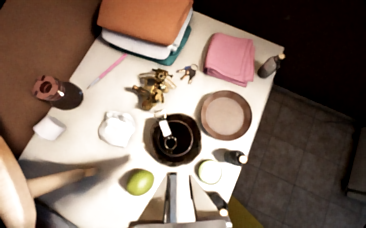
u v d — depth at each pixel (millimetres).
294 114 1395
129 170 445
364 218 1227
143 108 446
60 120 470
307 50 937
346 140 1356
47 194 428
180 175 445
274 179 1283
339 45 825
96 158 450
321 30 797
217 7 935
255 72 511
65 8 407
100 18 418
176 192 415
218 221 132
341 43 810
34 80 412
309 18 771
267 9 820
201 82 501
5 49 326
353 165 1218
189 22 544
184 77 499
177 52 505
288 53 1016
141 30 406
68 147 454
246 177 1282
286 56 1045
